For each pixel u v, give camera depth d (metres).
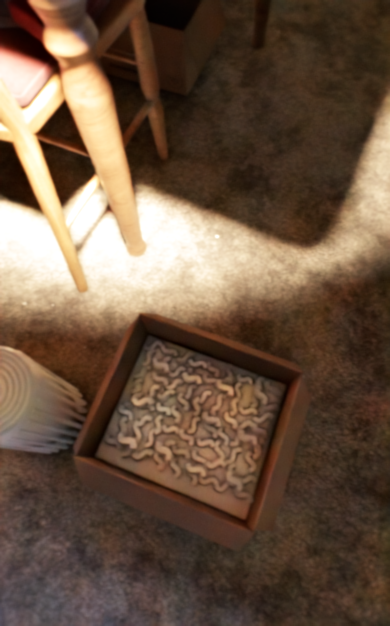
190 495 0.704
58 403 0.717
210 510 0.654
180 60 1.096
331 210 1.071
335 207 1.074
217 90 1.232
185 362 0.782
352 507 0.819
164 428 0.736
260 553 0.794
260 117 1.190
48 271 1.025
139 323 0.740
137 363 0.789
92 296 0.998
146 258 1.032
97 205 1.093
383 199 1.079
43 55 0.622
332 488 0.832
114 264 1.028
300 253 1.027
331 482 0.836
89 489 0.842
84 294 1.000
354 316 0.964
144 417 0.743
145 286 1.004
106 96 0.598
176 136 1.170
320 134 1.162
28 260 1.037
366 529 0.804
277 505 0.702
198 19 1.090
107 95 0.598
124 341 0.750
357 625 0.748
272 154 1.140
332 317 0.964
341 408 0.889
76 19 0.490
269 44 1.299
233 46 1.299
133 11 0.720
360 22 1.327
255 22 1.225
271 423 0.744
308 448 0.861
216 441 0.727
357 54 1.275
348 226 1.052
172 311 0.979
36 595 0.776
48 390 0.670
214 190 1.100
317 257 1.022
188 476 0.715
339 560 0.786
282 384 0.769
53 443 0.777
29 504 0.834
